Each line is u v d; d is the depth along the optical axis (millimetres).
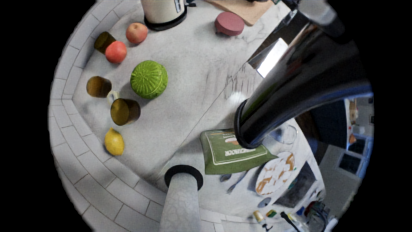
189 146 338
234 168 164
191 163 346
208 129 342
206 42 307
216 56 320
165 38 280
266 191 409
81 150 160
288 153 398
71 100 200
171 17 231
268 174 404
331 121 1148
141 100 293
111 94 255
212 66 322
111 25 203
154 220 191
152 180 327
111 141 227
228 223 353
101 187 149
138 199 224
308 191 637
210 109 336
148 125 307
